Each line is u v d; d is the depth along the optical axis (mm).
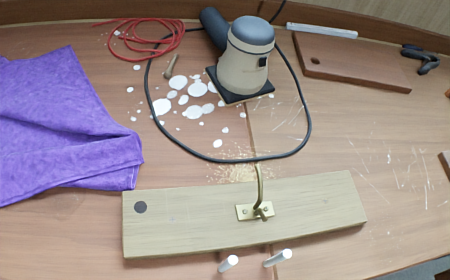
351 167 447
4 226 310
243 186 380
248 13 699
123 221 328
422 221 403
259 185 334
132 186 370
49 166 355
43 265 295
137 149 387
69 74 472
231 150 434
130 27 569
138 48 540
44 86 433
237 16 704
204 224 342
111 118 427
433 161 485
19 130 390
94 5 621
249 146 443
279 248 355
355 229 383
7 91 421
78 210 344
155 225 332
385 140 495
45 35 533
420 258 365
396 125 525
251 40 403
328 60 580
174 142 427
